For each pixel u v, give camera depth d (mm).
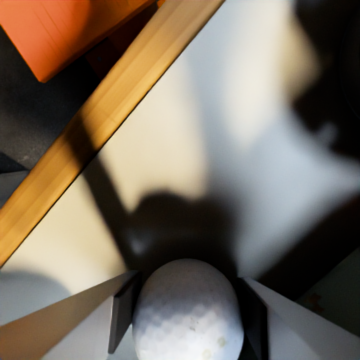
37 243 104
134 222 100
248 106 90
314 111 89
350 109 89
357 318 64
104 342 58
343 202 94
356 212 95
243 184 95
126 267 104
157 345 62
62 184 99
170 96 91
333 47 85
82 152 96
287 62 87
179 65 89
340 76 84
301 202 95
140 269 104
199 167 95
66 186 100
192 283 71
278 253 99
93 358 52
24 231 104
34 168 99
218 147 93
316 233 97
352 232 96
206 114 92
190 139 93
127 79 90
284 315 54
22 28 272
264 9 85
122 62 89
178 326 62
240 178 95
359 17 75
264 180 95
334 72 87
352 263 77
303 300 82
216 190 96
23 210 101
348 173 92
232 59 88
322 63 86
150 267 103
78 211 101
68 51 274
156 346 63
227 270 102
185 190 97
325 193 94
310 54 86
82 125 94
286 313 55
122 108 92
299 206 96
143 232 101
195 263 81
